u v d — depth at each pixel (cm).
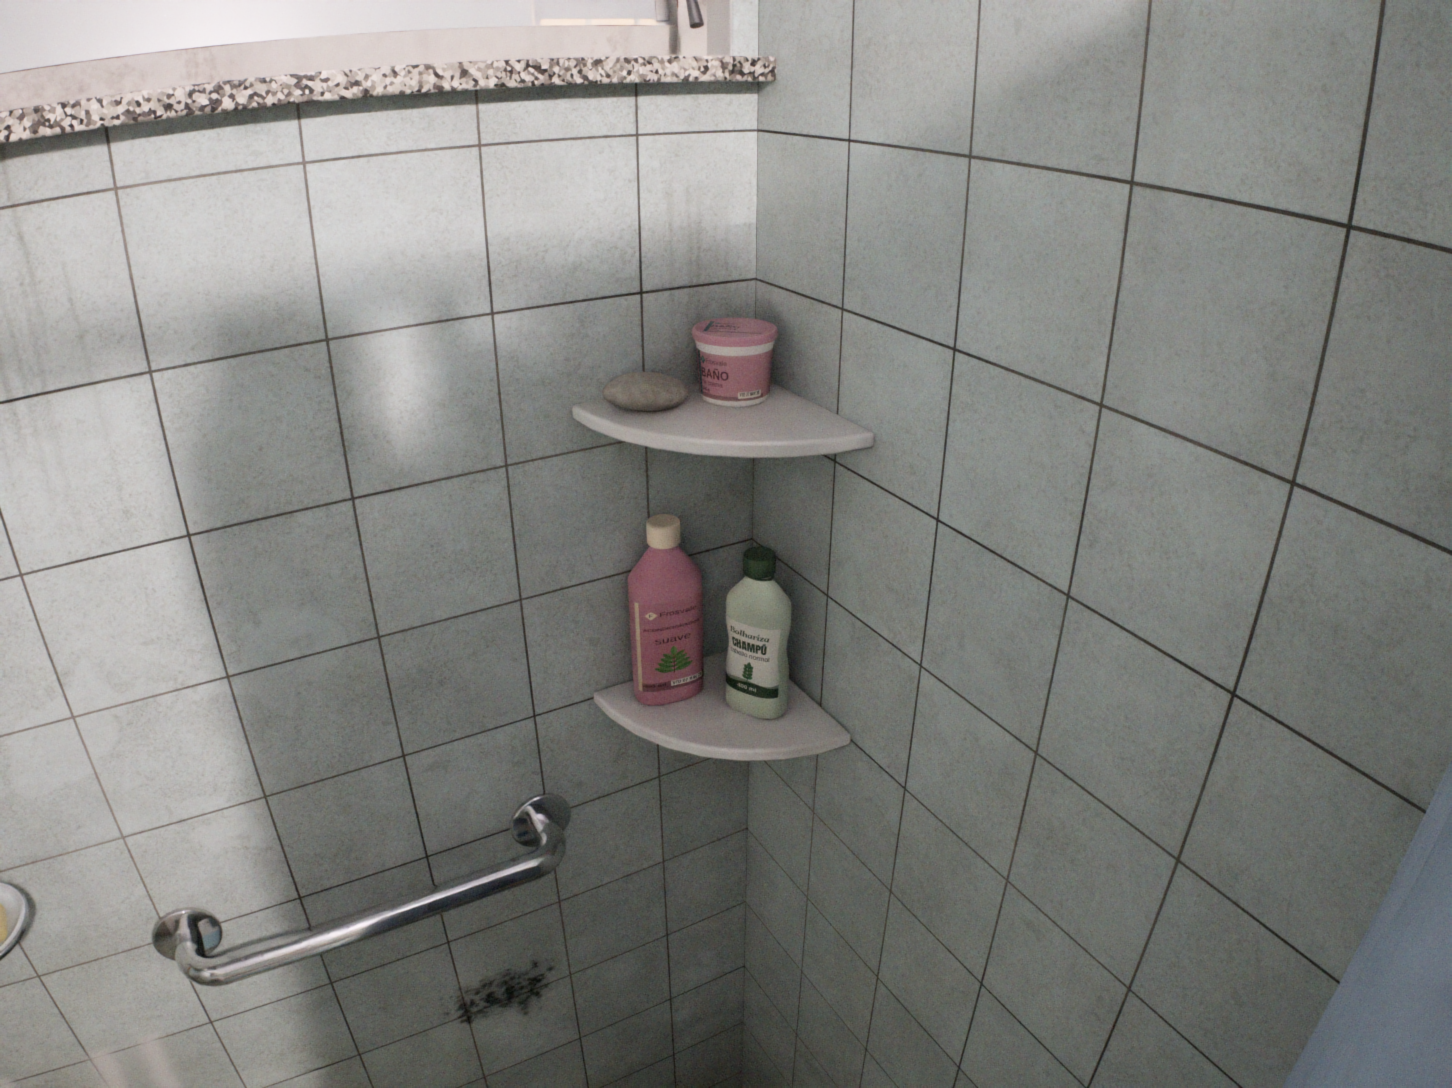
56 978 88.5
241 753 90.6
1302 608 53.7
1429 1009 7.9
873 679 97.0
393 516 89.4
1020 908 83.8
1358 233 45.4
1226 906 63.0
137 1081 98.5
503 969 120.8
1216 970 64.6
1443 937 7.7
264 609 86.3
